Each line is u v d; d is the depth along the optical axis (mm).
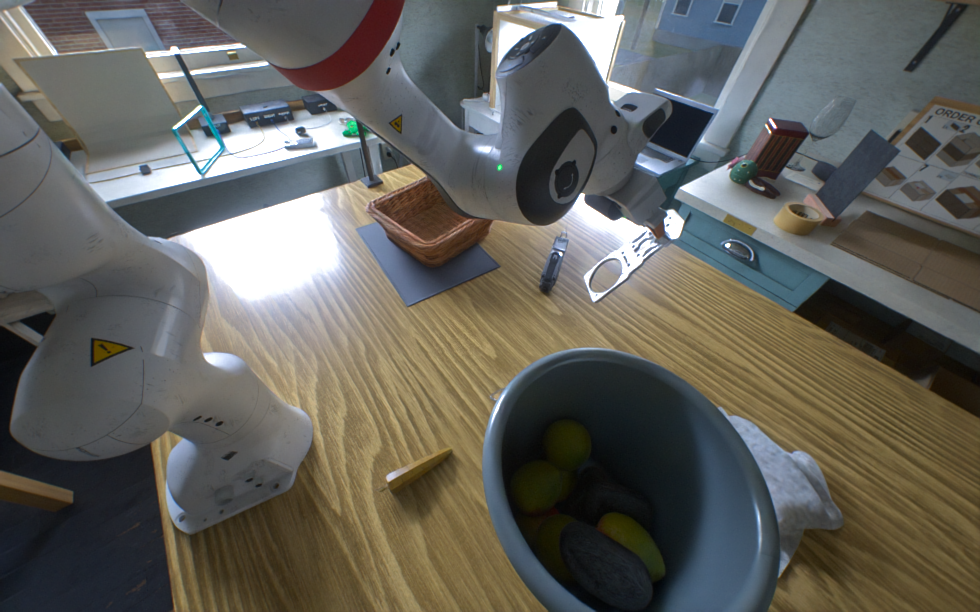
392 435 623
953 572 514
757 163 1163
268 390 521
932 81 1059
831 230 991
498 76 326
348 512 540
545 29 305
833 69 1211
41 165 232
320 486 564
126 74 1459
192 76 1633
